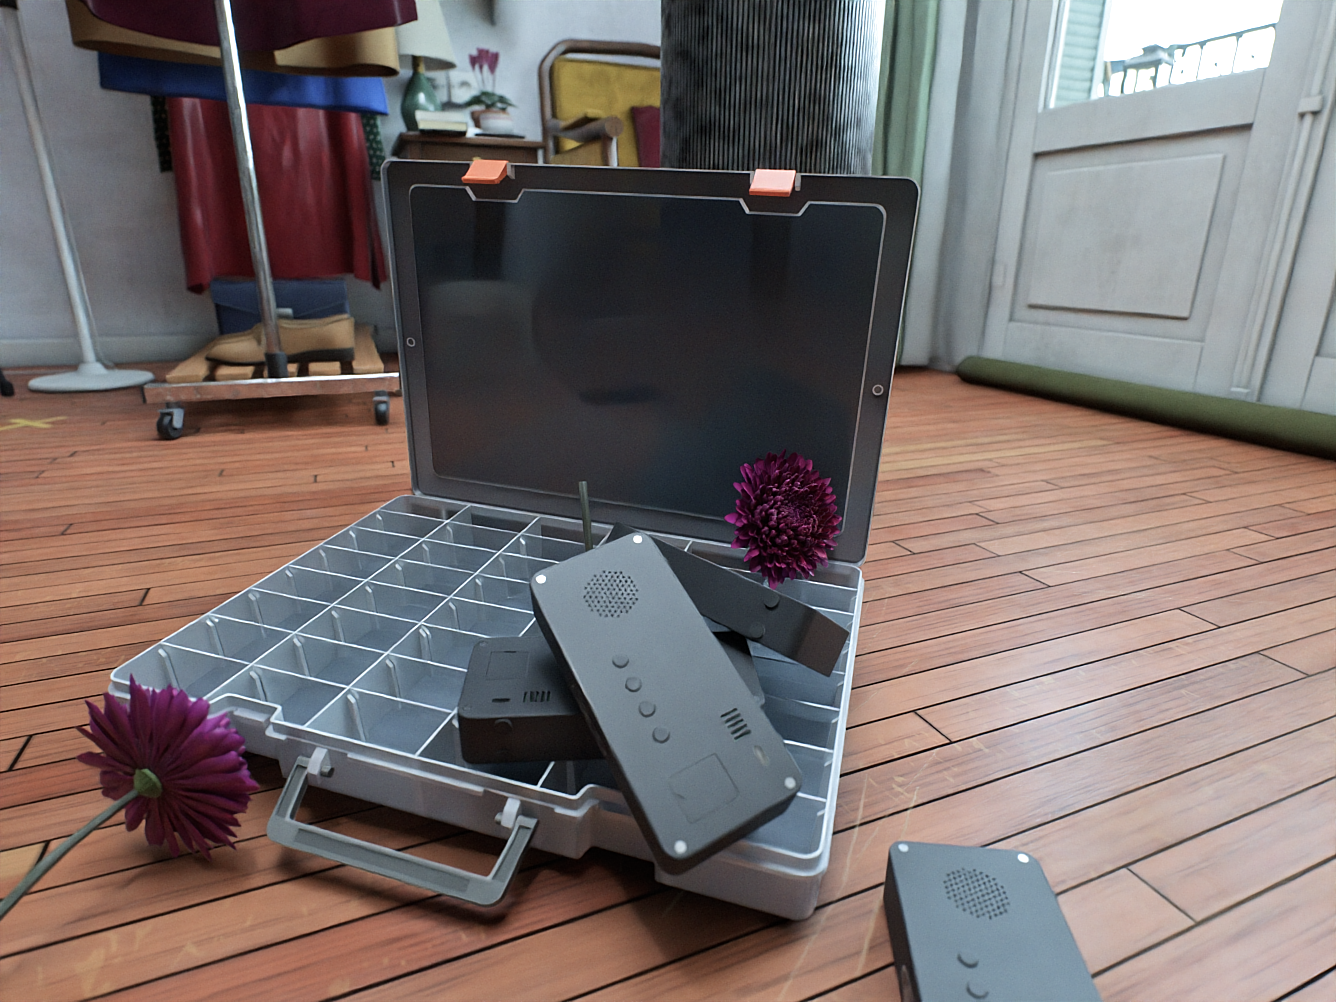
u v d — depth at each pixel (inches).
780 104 29.23
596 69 89.71
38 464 44.22
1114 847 16.50
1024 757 19.44
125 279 81.16
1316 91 49.57
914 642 25.17
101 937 14.06
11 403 60.96
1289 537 35.01
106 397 63.82
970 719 21.00
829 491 23.58
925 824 17.10
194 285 76.02
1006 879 13.99
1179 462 47.60
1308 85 50.20
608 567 15.89
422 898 14.99
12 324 78.54
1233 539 34.70
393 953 13.81
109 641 24.56
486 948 13.98
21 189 75.75
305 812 17.25
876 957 13.85
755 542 22.26
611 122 68.61
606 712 13.95
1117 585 29.67
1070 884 15.51
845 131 30.36
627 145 92.32
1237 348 56.59
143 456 46.11
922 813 17.44
